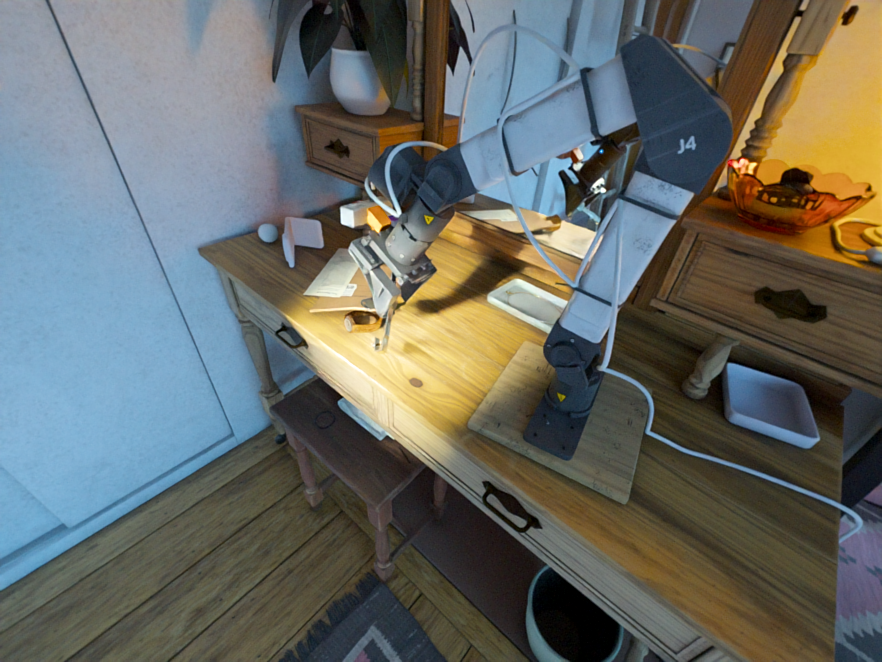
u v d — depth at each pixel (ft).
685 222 1.671
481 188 1.504
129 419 3.433
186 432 3.917
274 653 3.027
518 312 2.639
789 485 1.719
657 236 1.296
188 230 3.094
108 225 2.734
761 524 1.585
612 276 1.441
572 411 1.844
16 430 2.851
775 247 1.511
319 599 3.327
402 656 3.046
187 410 3.819
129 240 2.864
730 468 1.788
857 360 1.527
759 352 2.258
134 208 2.803
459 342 2.365
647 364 2.330
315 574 3.474
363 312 2.479
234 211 3.295
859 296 1.443
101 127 2.508
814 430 1.910
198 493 3.973
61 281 2.675
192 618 3.161
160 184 2.825
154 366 3.396
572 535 1.532
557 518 1.547
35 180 2.375
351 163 2.967
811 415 1.982
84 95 2.375
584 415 1.862
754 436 1.949
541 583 3.113
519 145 1.370
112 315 2.990
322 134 3.040
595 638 3.033
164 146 2.746
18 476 2.987
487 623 3.279
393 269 1.903
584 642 3.142
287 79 3.157
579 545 1.671
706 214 1.709
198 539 3.631
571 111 1.238
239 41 2.807
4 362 2.636
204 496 3.953
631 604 1.617
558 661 2.654
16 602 3.160
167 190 2.873
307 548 3.638
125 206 2.759
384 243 1.930
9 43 2.084
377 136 2.666
